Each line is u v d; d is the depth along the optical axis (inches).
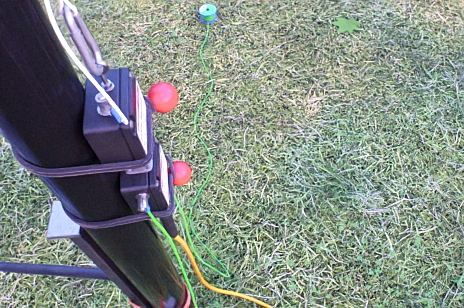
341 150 50.56
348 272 42.35
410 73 57.11
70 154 12.19
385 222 44.97
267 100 55.38
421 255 43.05
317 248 43.87
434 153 49.84
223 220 46.04
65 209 15.83
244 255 43.74
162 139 52.36
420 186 47.46
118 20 65.59
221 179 48.94
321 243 43.18
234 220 45.78
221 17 64.90
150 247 19.83
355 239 44.08
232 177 48.18
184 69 58.54
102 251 20.50
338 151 50.50
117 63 58.95
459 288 41.08
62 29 64.46
